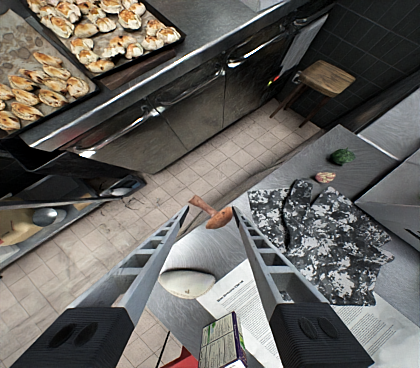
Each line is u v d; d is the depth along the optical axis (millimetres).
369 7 617
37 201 628
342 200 282
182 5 472
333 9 688
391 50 671
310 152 312
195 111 708
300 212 276
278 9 481
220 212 104
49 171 669
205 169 1231
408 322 247
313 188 296
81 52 383
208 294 260
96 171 879
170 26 415
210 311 254
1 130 383
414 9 554
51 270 1088
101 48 409
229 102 840
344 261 253
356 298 244
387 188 250
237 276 265
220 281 264
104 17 408
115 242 1121
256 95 985
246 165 1233
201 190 1195
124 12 387
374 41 683
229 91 739
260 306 255
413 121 324
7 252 874
